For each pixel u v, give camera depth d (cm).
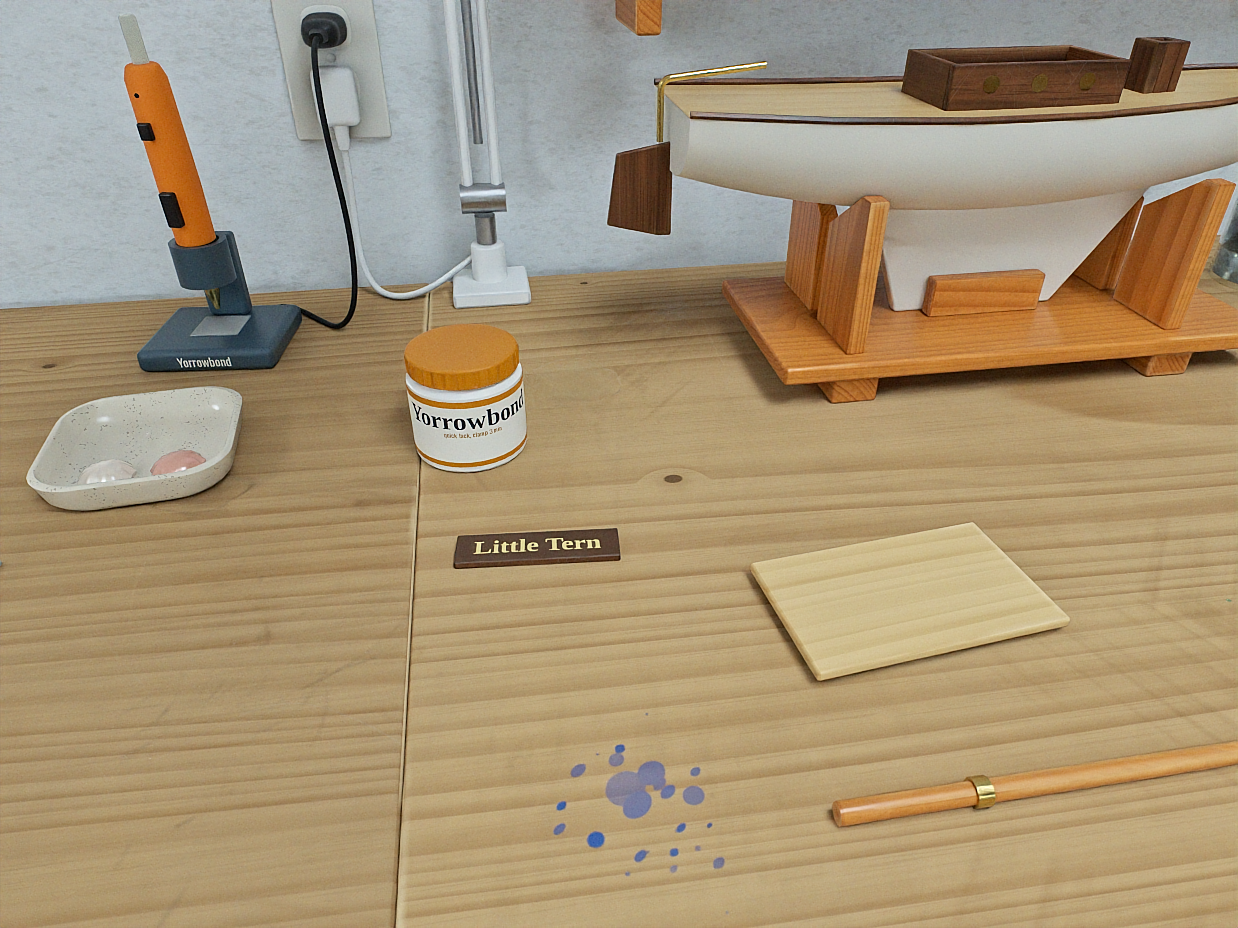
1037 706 34.3
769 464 48.8
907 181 48.8
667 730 33.3
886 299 61.0
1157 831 29.7
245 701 34.5
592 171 70.8
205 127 64.3
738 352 60.7
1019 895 27.8
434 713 34.0
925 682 35.4
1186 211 54.0
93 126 63.1
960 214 55.9
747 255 77.1
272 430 51.9
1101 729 33.4
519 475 47.9
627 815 30.2
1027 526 44.1
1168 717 33.9
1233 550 42.5
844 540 43.1
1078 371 58.3
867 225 49.2
